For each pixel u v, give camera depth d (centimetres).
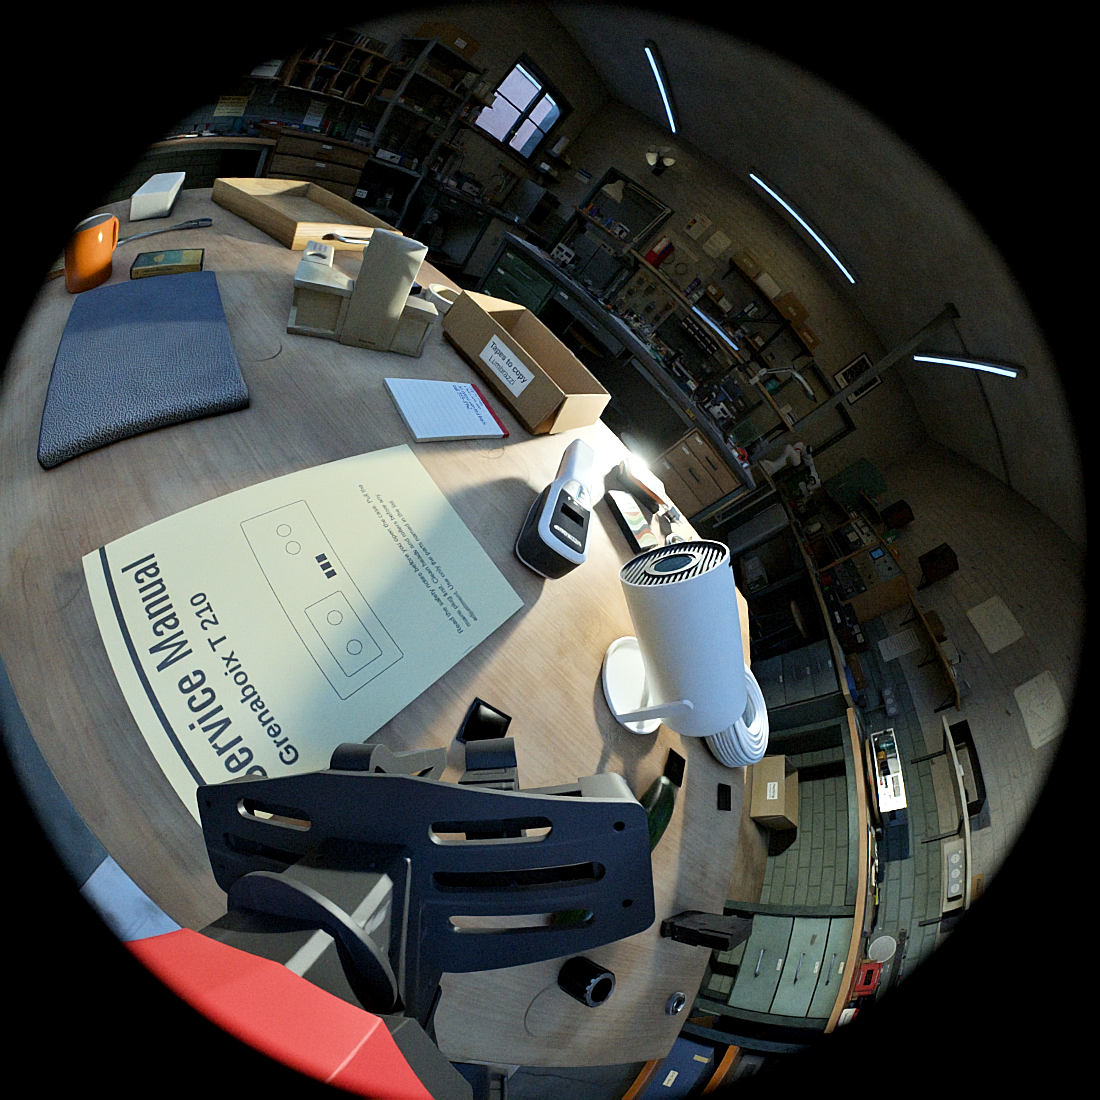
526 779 22.9
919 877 47.7
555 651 30.9
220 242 26.5
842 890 75.9
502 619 28.4
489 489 36.2
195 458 17.9
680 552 28.8
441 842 6.4
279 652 16.9
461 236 249.8
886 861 69.2
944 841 49.3
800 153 86.4
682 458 184.6
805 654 163.0
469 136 160.1
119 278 13.9
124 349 13.5
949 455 176.5
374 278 27.3
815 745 151.7
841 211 107.8
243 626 16.1
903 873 56.6
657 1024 13.2
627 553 47.5
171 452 16.7
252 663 15.6
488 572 29.9
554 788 8.3
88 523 10.9
